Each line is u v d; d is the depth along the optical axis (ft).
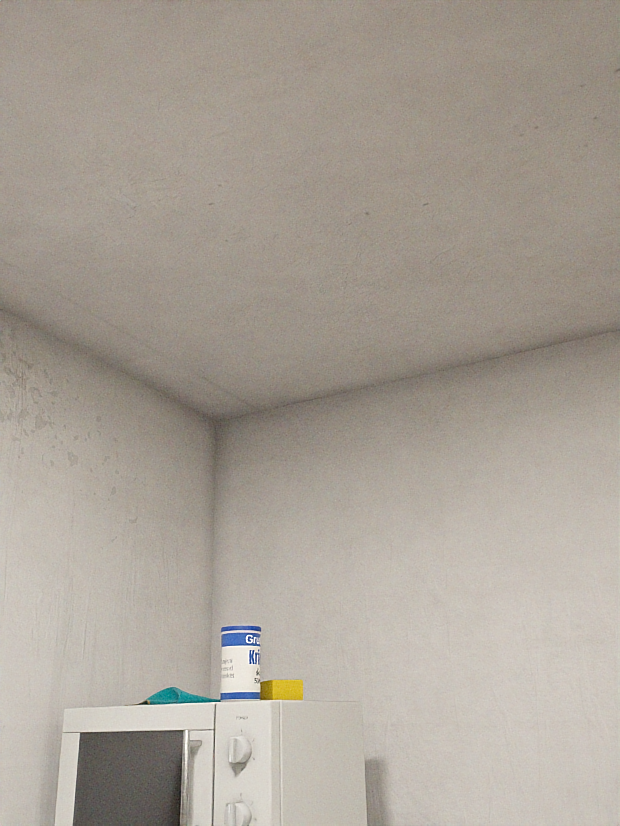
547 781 5.210
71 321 5.606
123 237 4.656
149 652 6.068
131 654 5.889
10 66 3.435
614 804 4.988
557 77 3.564
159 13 3.196
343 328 5.799
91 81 3.525
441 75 3.538
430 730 5.673
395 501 6.366
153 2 3.147
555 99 3.691
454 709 5.639
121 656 5.793
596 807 5.030
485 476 6.068
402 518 6.290
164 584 6.381
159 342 5.944
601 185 4.299
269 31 3.292
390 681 5.925
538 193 4.352
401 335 5.925
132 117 3.739
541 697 5.387
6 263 4.889
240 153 3.993
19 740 4.872
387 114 3.758
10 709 4.858
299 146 3.954
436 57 3.441
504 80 3.574
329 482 6.715
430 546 6.105
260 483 7.053
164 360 6.240
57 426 5.671
